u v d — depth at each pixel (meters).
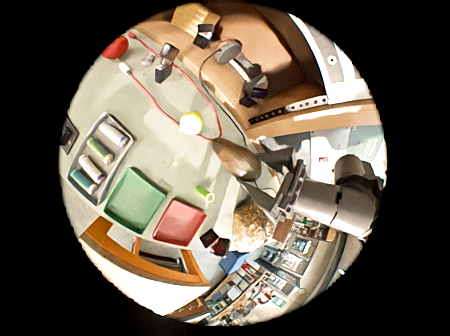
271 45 0.114
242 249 0.163
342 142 0.080
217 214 0.176
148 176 0.103
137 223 0.083
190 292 0.075
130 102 0.075
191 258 0.205
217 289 0.896
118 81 0.050
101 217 0.053
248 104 0.188
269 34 0.081
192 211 0.142
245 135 0.229
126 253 0.053
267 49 0.133
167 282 0.061
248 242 0.148
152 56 0.067
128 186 0.082
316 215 0.062
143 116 0.093
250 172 0.137
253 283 0.745
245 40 0.130
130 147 0.084
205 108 0.157
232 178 0.200
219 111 0.177
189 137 0.141
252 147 0.247
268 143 0.219
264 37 0.098
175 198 0.124
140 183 0.094
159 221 0.102
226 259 1.177
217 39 0.140
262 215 0.173
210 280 1.028
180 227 0.126
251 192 0.114
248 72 0.229
